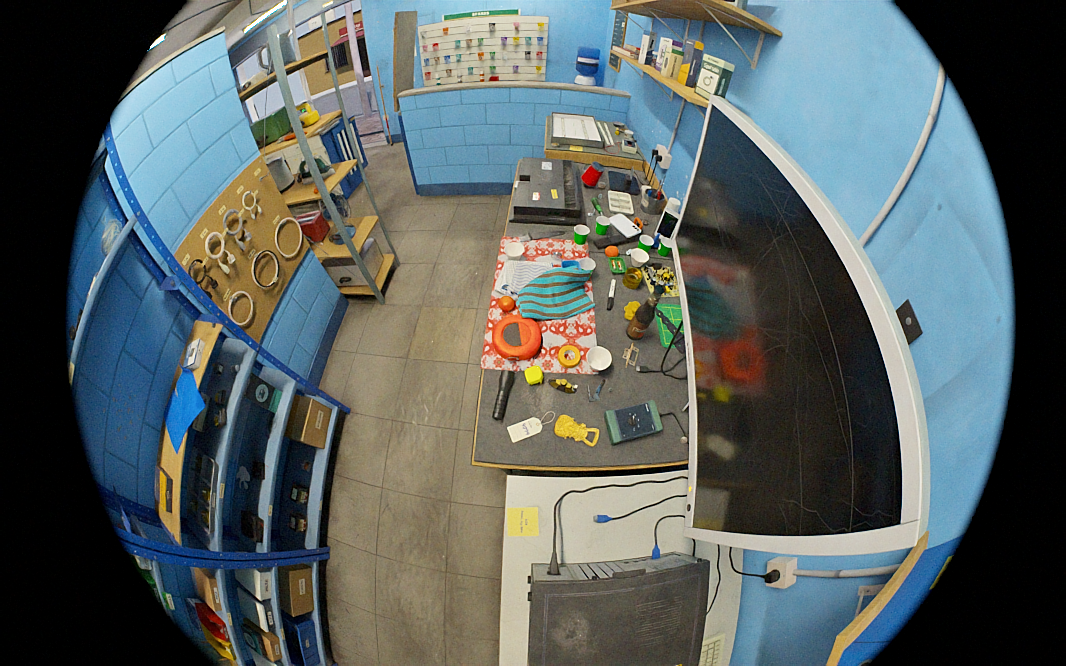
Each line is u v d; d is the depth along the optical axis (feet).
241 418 2.781
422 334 5.911
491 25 7.094
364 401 5.007
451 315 6.205
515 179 4.718
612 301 3.232
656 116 4.460
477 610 3.097
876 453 0.208
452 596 3.206
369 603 2.827
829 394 0.375
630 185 4.658
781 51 1.188
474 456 2.320
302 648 1.248
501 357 2.849
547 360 2.854
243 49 3.936
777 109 1.583
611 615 1.163
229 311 2.609
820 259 0.435
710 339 1.059
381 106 9.798
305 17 4.439
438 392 5.249
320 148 6.739
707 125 1.038
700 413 1.041
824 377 0.401
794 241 0.534
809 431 0.412
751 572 1.498
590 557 1.818
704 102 1.961
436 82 8.985
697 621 1.051
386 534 3.689
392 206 8.426
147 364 1.037
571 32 7.485
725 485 0.706
